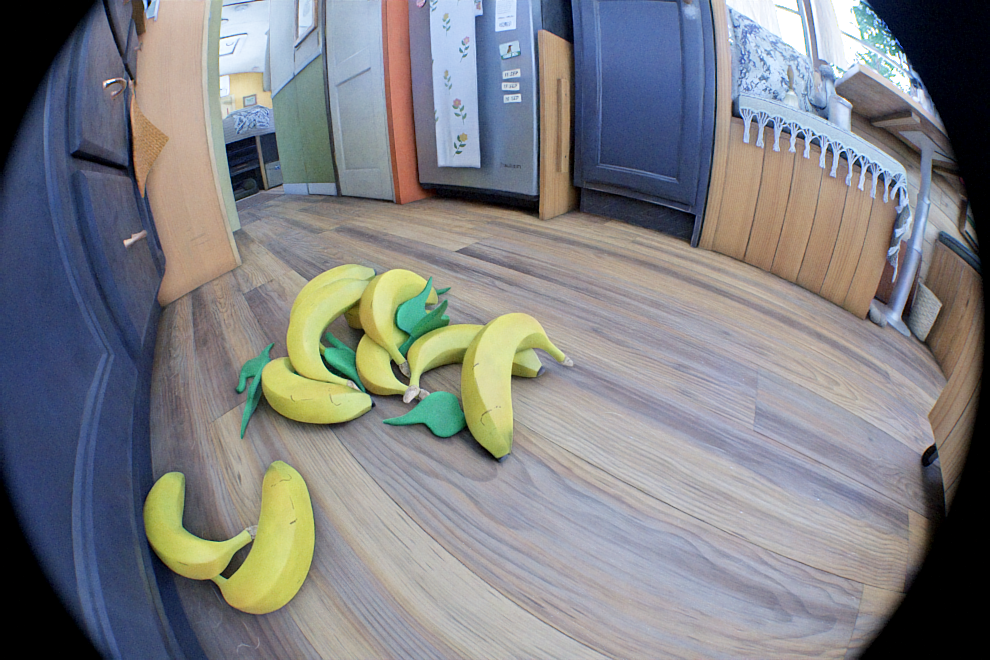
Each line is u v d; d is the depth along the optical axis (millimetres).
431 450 311
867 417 224
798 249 562
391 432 330
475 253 735
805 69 407
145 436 262
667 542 205
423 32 818
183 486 223
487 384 297
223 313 571
